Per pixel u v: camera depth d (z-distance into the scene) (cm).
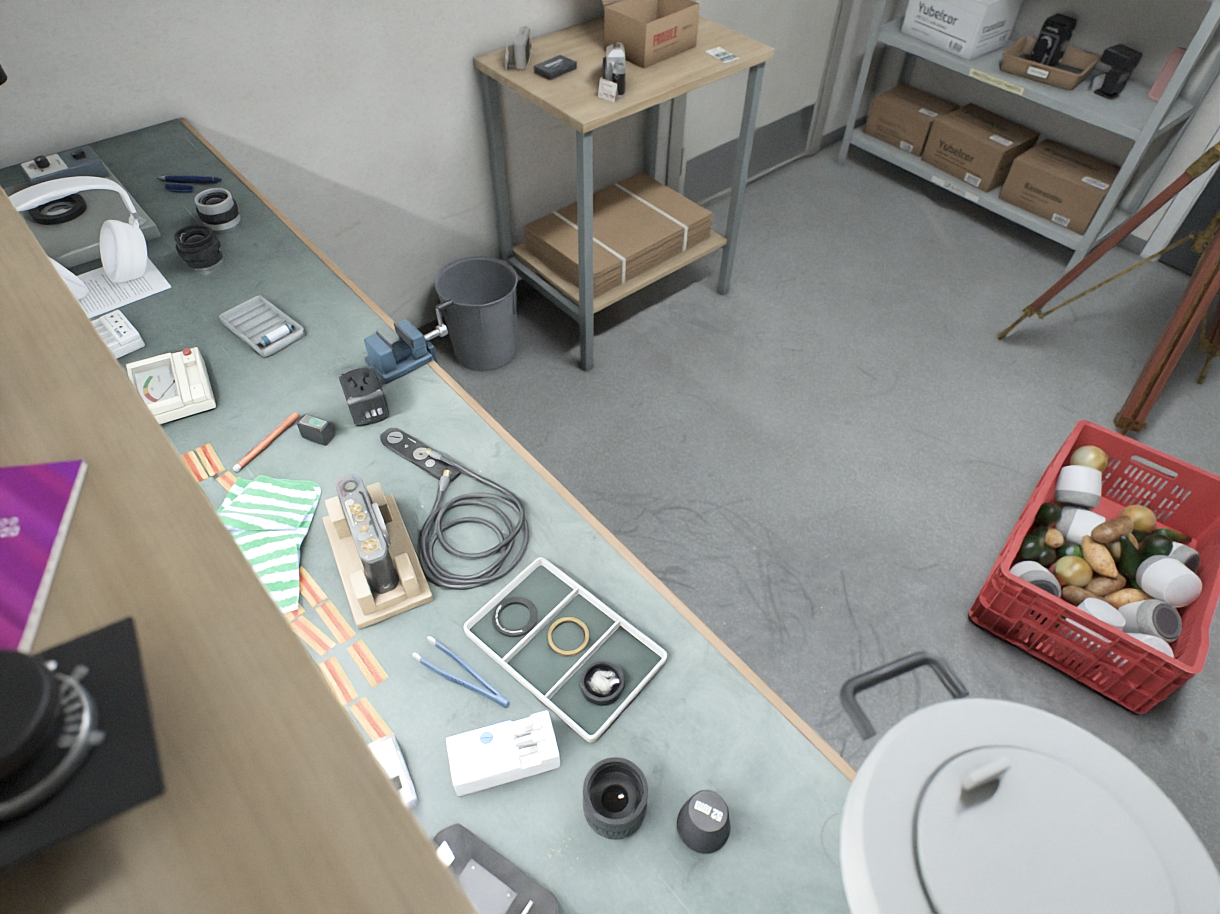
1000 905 41.2
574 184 256.2
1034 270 282.3
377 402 109.6
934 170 301.6
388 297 234.2
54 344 56.5
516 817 77.8
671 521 208.1
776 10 269.9
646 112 258.2
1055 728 47.9
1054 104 256.0
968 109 299.5
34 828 32.6
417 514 101.8
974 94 305.5
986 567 199.9
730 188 312.3
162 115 167.8
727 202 309.7
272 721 38.8
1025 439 228.8
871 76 330.2
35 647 41.3
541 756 78.5
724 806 74.4
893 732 47.8
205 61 167.0
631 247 237.2
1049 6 272.3
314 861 34.7
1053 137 291.3
